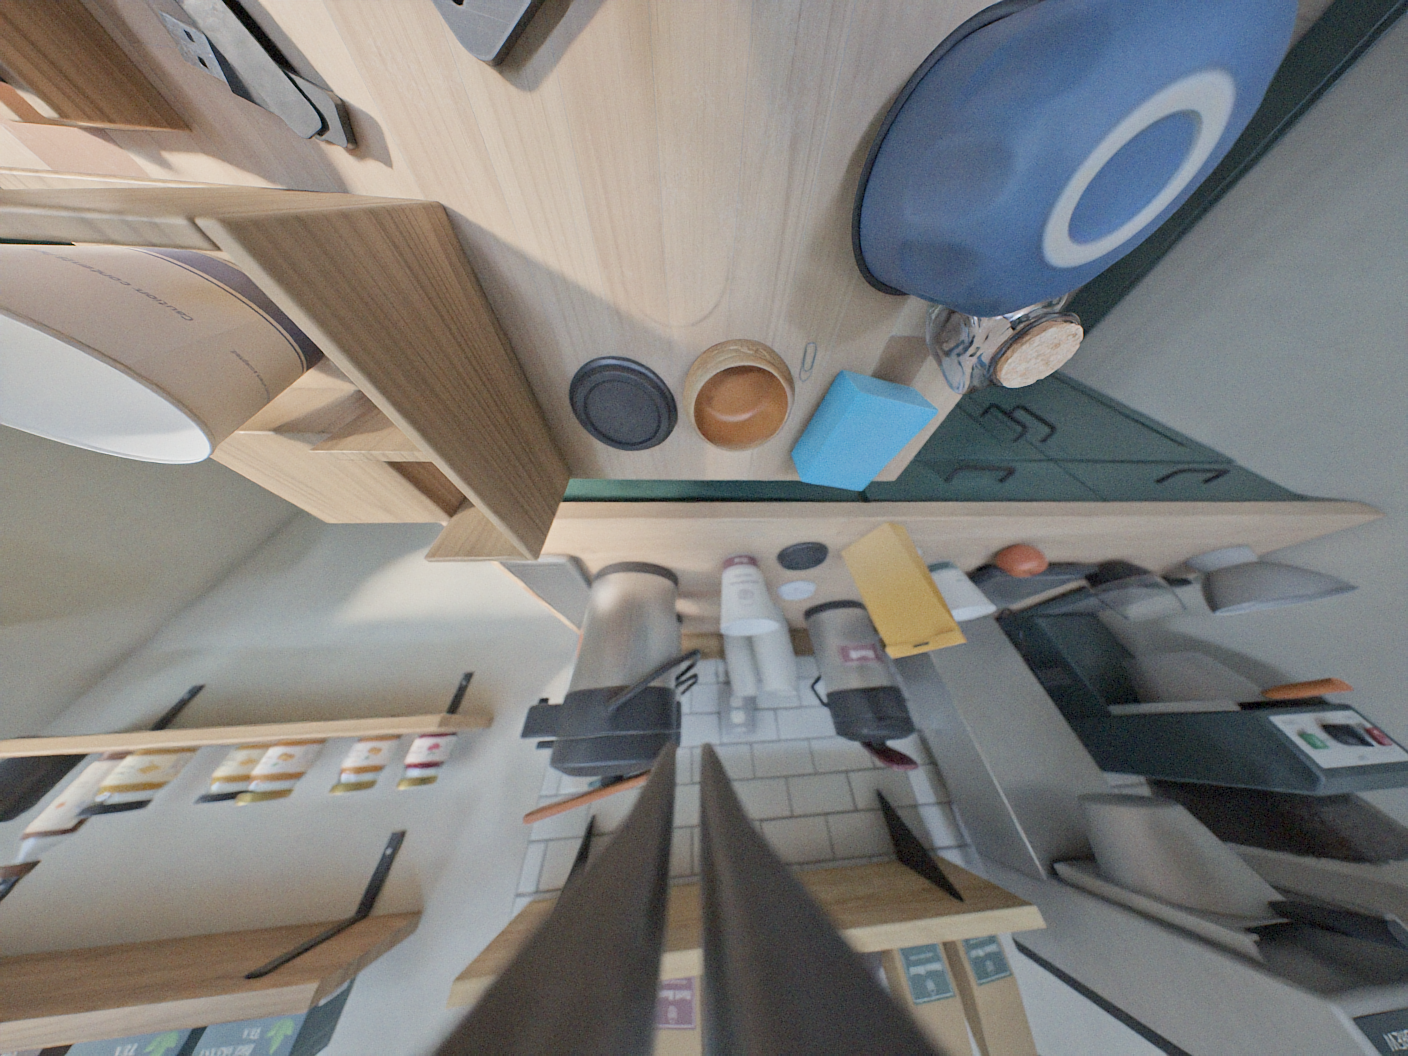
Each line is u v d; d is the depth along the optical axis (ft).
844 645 2.162
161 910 1.744
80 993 1.310
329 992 1.328
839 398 0.799
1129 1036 1.662
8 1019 1.202
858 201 0.509
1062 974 1.534
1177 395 2.447
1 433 2.111
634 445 0.929
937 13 0.404
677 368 0.782
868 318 0.709
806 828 2.130
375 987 1.623
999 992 1.486
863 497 1.661
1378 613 1.740
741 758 2.369
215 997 1.256
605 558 1.606
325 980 1.314
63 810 1.742
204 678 2.505
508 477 0.696
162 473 2.751
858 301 0.679
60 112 0.353
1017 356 0.529
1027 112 0.282
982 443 2.041
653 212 0.545
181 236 0.279
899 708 1.747
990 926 1.444
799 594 2.134
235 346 0.504
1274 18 0.235
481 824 2.047
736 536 1.493
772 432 0.800
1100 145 0.274
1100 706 2.287
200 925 1.718
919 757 2.443
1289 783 1.555
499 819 2.068
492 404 0.644
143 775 1.748
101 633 2.456
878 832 2.138
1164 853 1.334
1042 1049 1.621
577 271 0.608
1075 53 0.264
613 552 1.558
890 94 0.455
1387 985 0.917
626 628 1.402
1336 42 1.806
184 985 1.317
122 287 0.420
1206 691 1.889
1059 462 1.942
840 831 2.130
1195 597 2.374
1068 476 1.844
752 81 0.439
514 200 0.523
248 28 0.385
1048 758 1.963
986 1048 1.400
